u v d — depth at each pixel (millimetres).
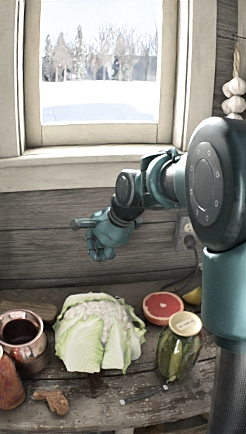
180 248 865
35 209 785
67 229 827
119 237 651
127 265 915
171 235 890
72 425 482
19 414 490
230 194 189
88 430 490
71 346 556
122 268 918
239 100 614
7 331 654
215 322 217
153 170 440
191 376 599
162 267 941
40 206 783
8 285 886
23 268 865
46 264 870
